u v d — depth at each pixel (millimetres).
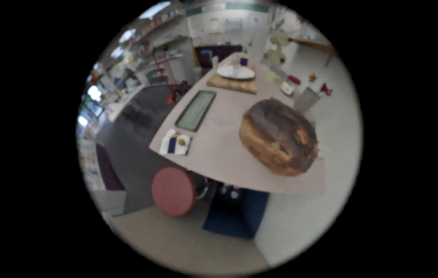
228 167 154
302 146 76
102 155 738
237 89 272
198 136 189
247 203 572
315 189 103
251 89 251
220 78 287
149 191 774
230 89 281
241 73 275
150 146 177
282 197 276
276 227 188
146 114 1509
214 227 320
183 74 1578
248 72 285
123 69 2789
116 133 1292
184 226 280
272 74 317
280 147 88
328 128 140
